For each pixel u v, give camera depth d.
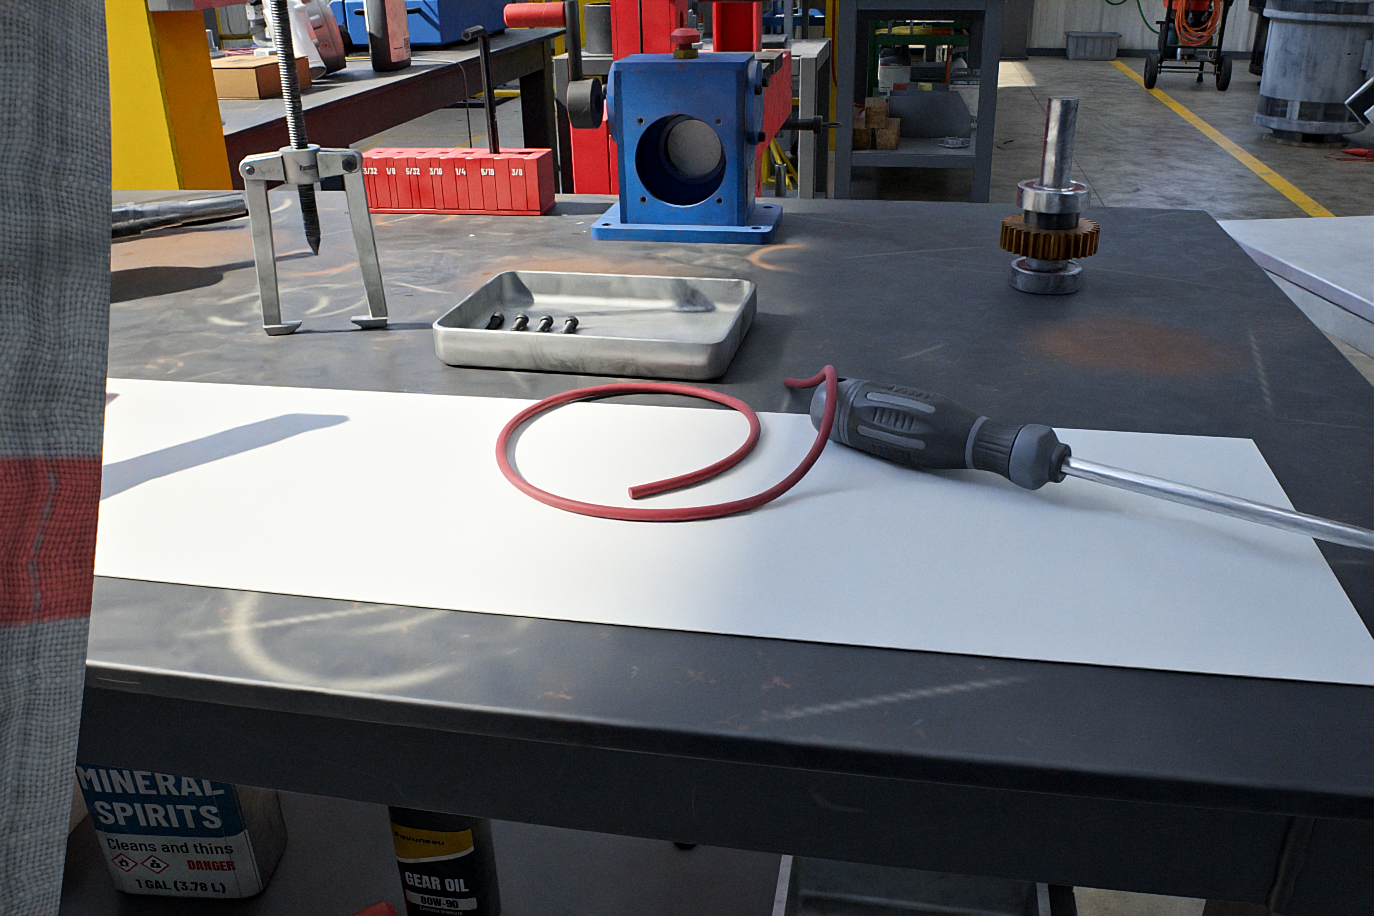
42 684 0.107
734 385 0.614
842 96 4.691
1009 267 0.811
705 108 0.859
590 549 0.454
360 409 0.592
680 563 0.443
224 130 1.486
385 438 0.558
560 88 2.430
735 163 0.873
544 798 0.431
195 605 0.424
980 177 4.724
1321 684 0.365
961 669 0.378
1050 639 0.390
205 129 1.247
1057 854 0.397
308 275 0.832
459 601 0.421
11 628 0.103
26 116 0.098
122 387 0.630
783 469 0.517
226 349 0.687
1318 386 0.597
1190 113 7.073
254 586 0.433
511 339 0.631
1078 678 0.372
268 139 1.623
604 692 0.371
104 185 0.108
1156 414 0.567
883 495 0.491
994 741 0.345
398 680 0.379
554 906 1.158
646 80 0.859
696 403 0.593
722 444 0.543
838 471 0.514
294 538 0.467
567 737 0.363
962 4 4.456
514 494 0.500
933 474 0.509
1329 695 0.359
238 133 1.480
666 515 0.472
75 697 0.111
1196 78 8.669
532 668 0.384
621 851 1.227
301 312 0.751
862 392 0.516
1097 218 0.940
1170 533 0.455
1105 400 0.585
